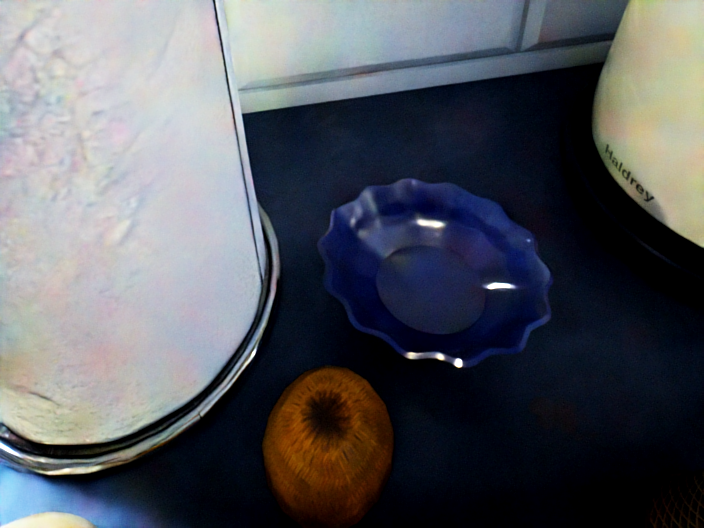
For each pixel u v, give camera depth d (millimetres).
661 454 254
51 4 140
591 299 309
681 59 271
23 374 209
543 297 277
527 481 246
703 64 261
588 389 275
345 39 401
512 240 309
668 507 225
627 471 249
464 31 419
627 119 311
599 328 297
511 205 356
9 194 159
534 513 238
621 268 324
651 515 234
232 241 248
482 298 304
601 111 340
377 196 327
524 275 297
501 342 269
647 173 304
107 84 161
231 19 376
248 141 396
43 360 205
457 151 390
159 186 193
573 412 267
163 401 250
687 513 214
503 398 271
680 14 268
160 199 195
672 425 263
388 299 303
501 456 253
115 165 174
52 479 246
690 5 262
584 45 456
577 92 436
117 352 218
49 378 212
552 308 305
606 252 331
